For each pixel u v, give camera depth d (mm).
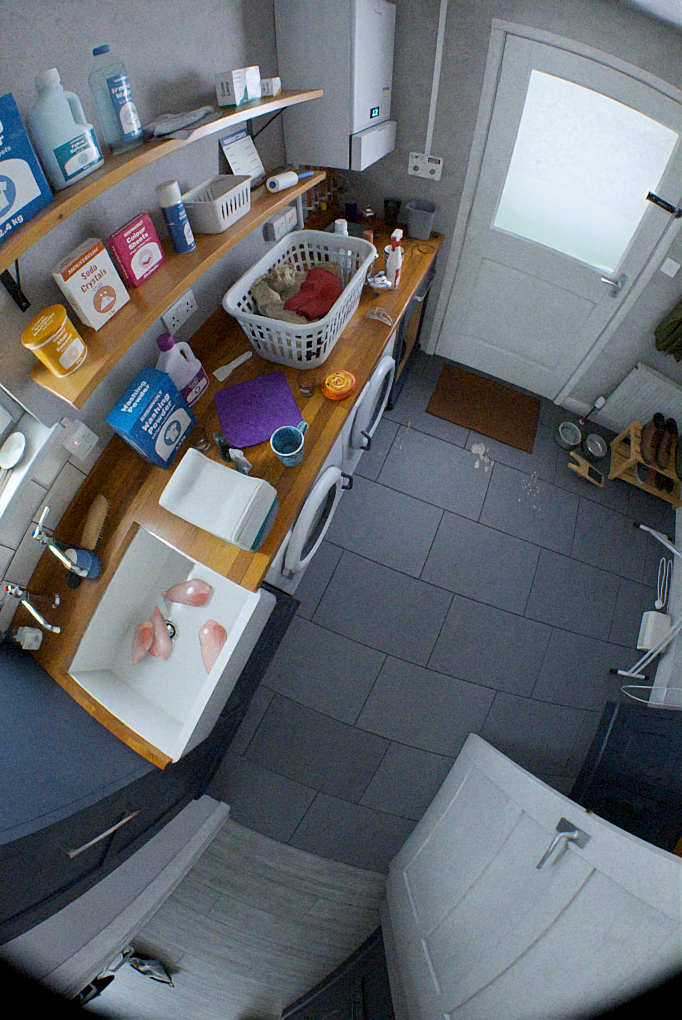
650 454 1634
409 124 1172
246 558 875
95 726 595
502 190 1289
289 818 1094
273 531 911
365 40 667
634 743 949
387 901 773
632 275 1270
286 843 1011
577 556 1733
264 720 1361
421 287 1639
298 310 1044
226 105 621
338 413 1083
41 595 712
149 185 690
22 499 673
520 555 1752
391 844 1014
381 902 789
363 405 1434
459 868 615
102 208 604
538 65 708
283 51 709
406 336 2342
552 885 296
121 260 645
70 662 728
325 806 1138
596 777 1004
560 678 1418
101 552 860
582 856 318
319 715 1384
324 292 1097
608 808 780
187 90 584
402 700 1420
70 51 251
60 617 755
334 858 968
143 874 427
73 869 221
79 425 792
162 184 624
